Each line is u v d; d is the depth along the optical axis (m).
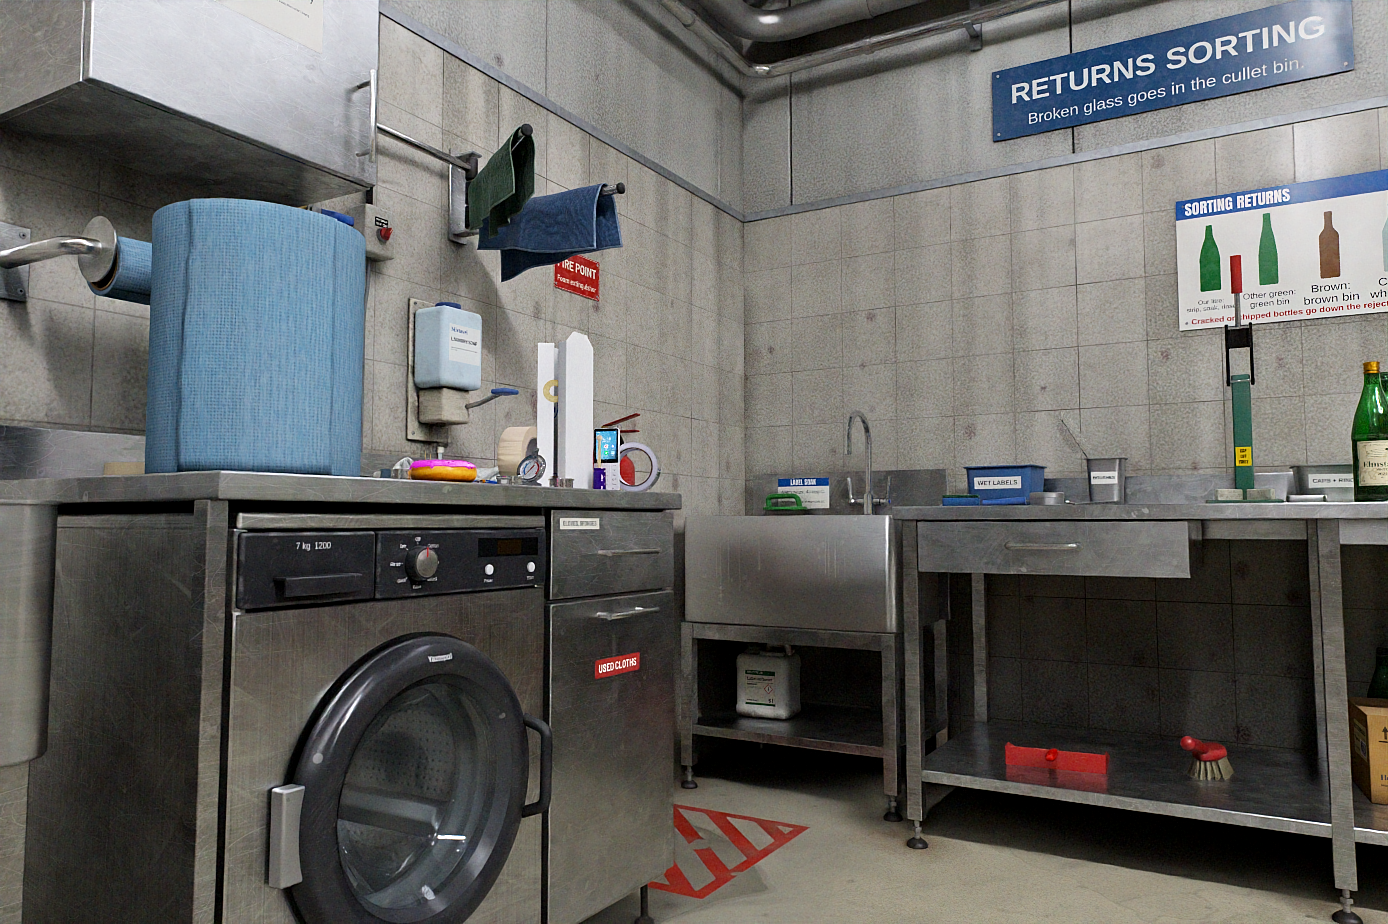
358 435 1.412
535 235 2.258
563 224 2.231
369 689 1.325
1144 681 2.974
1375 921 2.070
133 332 1.720
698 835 2.619
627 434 3.037
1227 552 2.882
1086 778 2.442
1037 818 2.776
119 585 1.334
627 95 3.105
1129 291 3.058
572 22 2.867
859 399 3.494
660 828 2.011
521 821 1.645
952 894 2.208
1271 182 2.880
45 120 1.522
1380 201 2.740
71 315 1.632
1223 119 2.954
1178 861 2.428
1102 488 2.893
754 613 3.015
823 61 3.521
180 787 1.239
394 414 2.226
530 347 2.648
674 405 3.286
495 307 2.533
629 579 1.946
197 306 1.267
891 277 3.459
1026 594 3.163
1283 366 2.837
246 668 1.216
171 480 1.223
